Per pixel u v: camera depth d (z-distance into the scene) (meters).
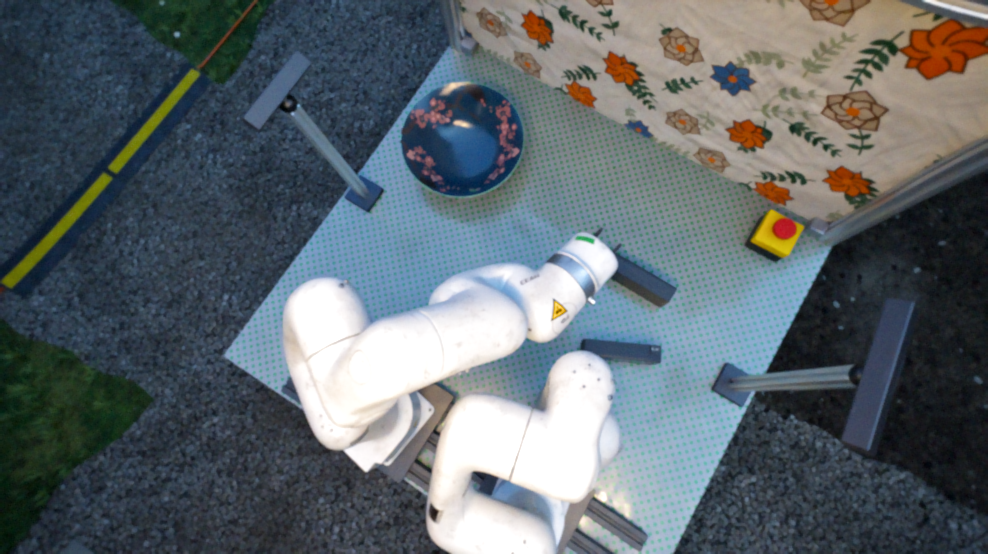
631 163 1.115
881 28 0.646
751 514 1.685
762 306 1.035
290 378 1.015
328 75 2.113
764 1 0.697
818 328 1.805
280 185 2.015
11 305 1.954
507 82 1.171
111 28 2.203
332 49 2.138
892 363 0.566
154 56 2.166
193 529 1.753
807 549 1.657
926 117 0.719
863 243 1.864
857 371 0.604
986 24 0.564
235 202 2.007
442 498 0.618
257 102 0.730
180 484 1.786
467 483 0.641
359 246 1.101
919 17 0.615
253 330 1.071
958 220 1.867
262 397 1.838
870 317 1.806
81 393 1.872
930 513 1.663
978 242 1.847
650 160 1.114
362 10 2.173
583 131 1.137
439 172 1.094
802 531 1.668
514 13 1.012
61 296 1.954
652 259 1.066
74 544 1.758
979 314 1.794
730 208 1.082
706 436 0.986
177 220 2.001
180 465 1.800
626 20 0.864
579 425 0.557
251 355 1.059
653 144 1.122
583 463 0.541
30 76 2.163
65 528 1.775
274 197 2.005
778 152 0.941
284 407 1.827
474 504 0.689
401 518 1.729
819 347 1.791
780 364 1.784
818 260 1.050
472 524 0.674
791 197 1.035
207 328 1.902
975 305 1.801
